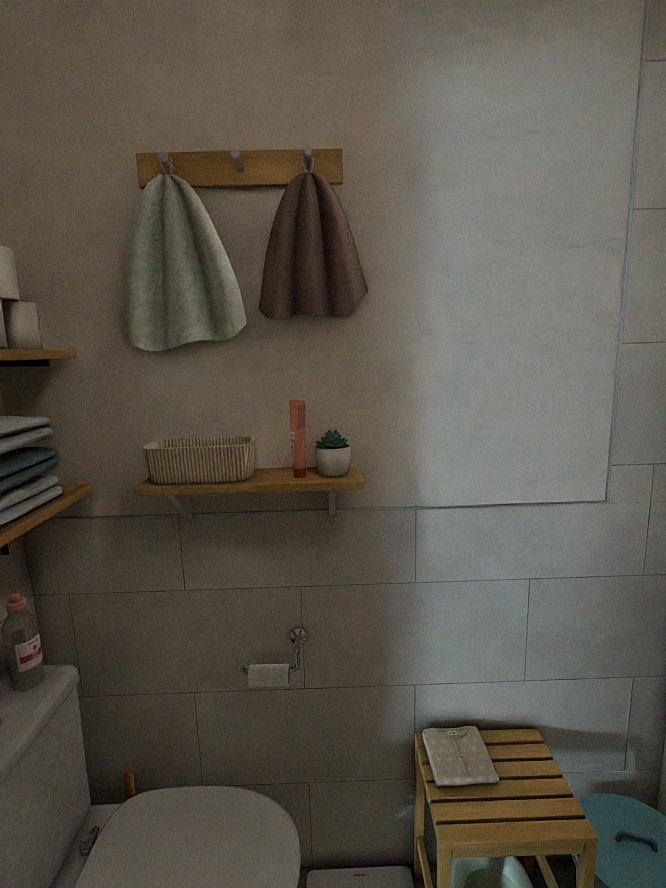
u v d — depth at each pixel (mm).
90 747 1317
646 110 1049
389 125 1053
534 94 1046
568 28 1024
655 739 1343
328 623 1261
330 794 1358
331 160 1041
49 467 1002
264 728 1315
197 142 1052
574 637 1281
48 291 1104
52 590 1230
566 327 1139
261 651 1272
